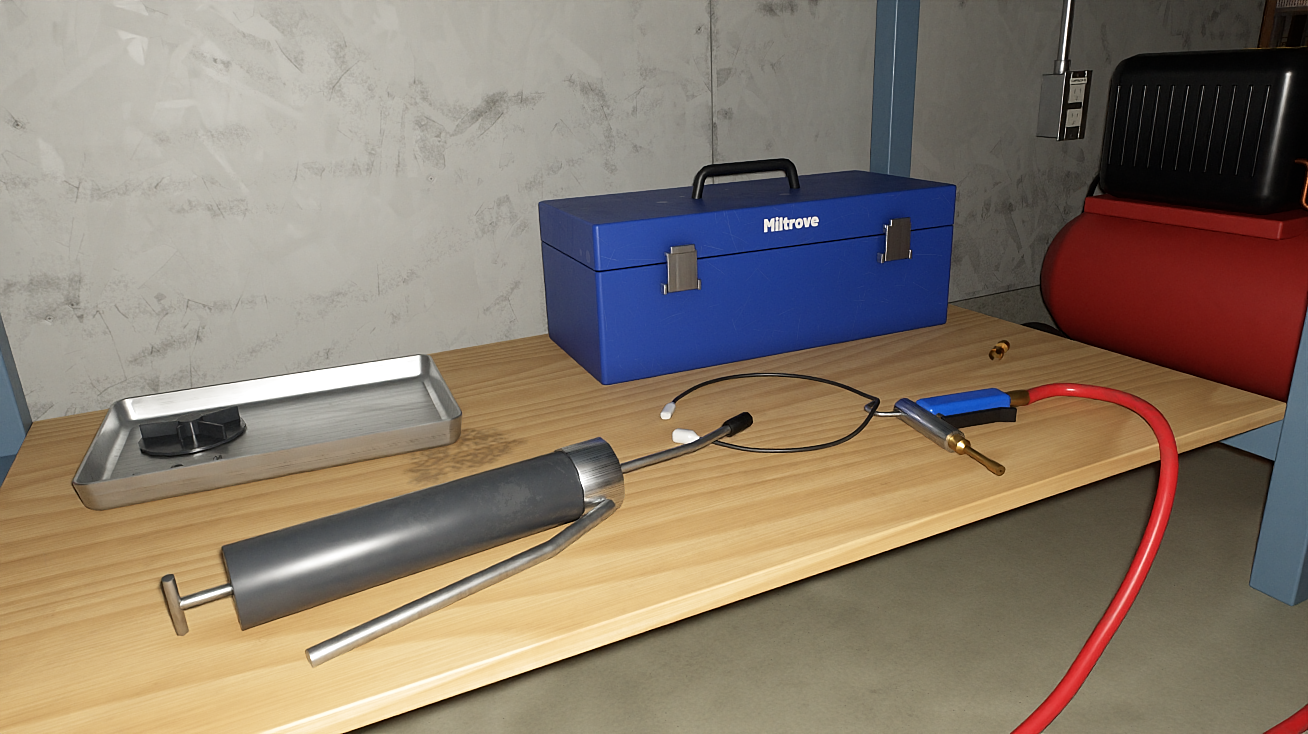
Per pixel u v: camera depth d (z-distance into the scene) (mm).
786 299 1028
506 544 653
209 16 930
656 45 1159
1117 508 1084
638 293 949
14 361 911
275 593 549
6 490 775
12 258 912
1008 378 942
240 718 486
